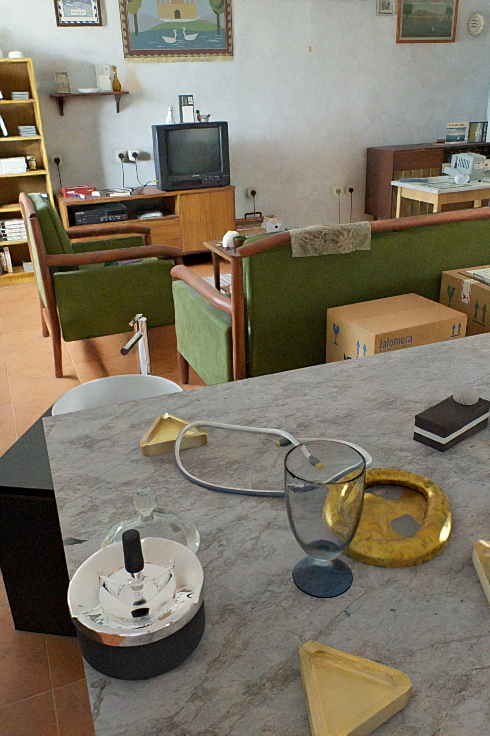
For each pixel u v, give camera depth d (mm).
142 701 548
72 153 4807
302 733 515
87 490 844
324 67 5303
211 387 1124
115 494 833
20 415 2802
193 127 4578
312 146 5520
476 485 823
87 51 4595
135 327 1650
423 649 587
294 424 989
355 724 499
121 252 3035
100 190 4872
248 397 1082
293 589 664
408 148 5476
